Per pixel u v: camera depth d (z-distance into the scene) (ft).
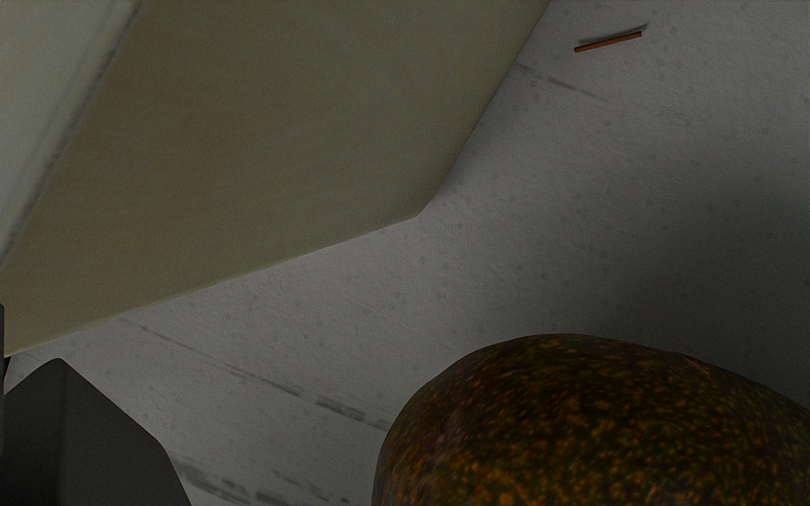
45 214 0.677
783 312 1.287
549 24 1.305
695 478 1.097
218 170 0.835
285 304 1.375
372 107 1.019
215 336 1.391
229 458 1.399
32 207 0.664
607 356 1.150
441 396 1.168
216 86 0.766
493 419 1.125
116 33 0.648
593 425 1.103
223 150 0.824
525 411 1.118
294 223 1.013
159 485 0.517
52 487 0.469
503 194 1.326
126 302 0.825
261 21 0.770
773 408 1.166
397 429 1.182
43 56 0.655
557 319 1.327
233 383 1.392
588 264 1.317
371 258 1.355
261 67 0.805
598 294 1.317
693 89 1.286
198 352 1.396
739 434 1.126
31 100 0.657
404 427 1.176
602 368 1.136
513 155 1.321
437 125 1.197
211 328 1.391
